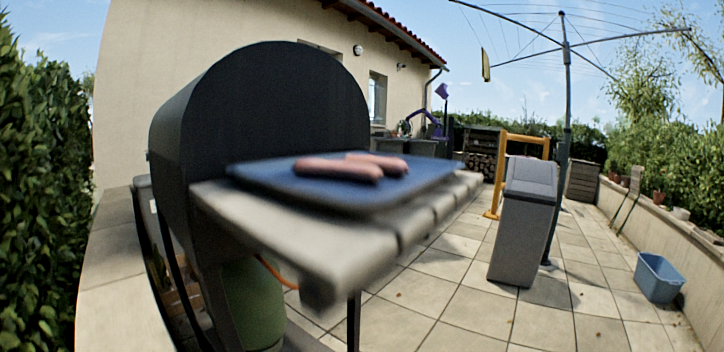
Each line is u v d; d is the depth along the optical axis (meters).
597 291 1.127
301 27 2.605
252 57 0.307
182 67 1.638
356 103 0.519
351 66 3.488
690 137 0.963
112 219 0.774
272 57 0.334
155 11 1.232
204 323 0.952
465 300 1.304
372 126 4.184
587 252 1.702
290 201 0.240
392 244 0.156
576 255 1.682
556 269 1.519
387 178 0.336
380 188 0.277
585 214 2.828
